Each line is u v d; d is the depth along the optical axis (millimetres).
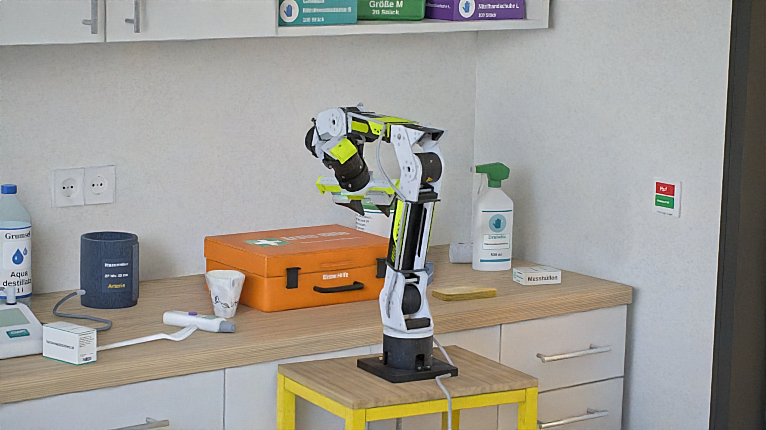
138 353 3551
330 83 4450
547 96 4536
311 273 3960
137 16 3669
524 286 4250
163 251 4229
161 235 4220
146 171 4172
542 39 4533
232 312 3857
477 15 4340
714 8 4111
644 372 4363
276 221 4410
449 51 4661
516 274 4288
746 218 4105
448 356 3653
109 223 4133
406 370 3586
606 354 4283
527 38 4573
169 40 4161
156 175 4190
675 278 4265
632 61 4312
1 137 3943
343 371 3628
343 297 4016
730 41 4069
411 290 3619
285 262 3918
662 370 4319
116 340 3648
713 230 4166
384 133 3584
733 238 4108
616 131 4369
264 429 3715
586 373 4252
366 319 3881
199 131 4243
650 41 4264
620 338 4304
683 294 4250
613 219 4399
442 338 3969
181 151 4221
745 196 4092
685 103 4198
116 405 3495
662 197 4256
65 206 4048
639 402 4383
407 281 3611
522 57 4592
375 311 3958
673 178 4244
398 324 3594
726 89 4104
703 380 4225
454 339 3991
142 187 4172
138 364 3498
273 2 3914
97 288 3910
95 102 4068
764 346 4204
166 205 4217
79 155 4063
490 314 4028
